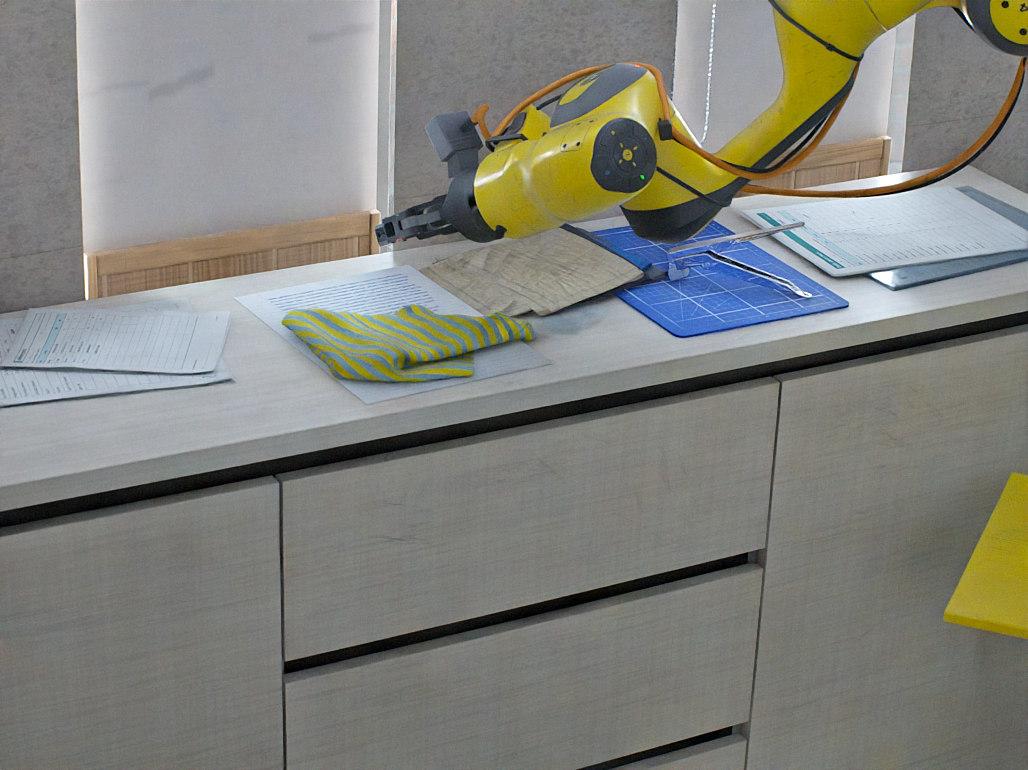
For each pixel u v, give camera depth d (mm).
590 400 2333
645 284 2484
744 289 2482
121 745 2154
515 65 2609
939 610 2639
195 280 2528
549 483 2290
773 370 2438
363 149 2583
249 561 2150
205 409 2158
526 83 2624
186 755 2195
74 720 2118
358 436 2159
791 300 2458
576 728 2428
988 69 2958
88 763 2143
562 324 2380
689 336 2362
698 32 2747
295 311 2327
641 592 2418
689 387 2390
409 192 2603
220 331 2317
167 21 2410
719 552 2436
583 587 2361
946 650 2670
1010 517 2420
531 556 2313
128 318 2340
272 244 2556
